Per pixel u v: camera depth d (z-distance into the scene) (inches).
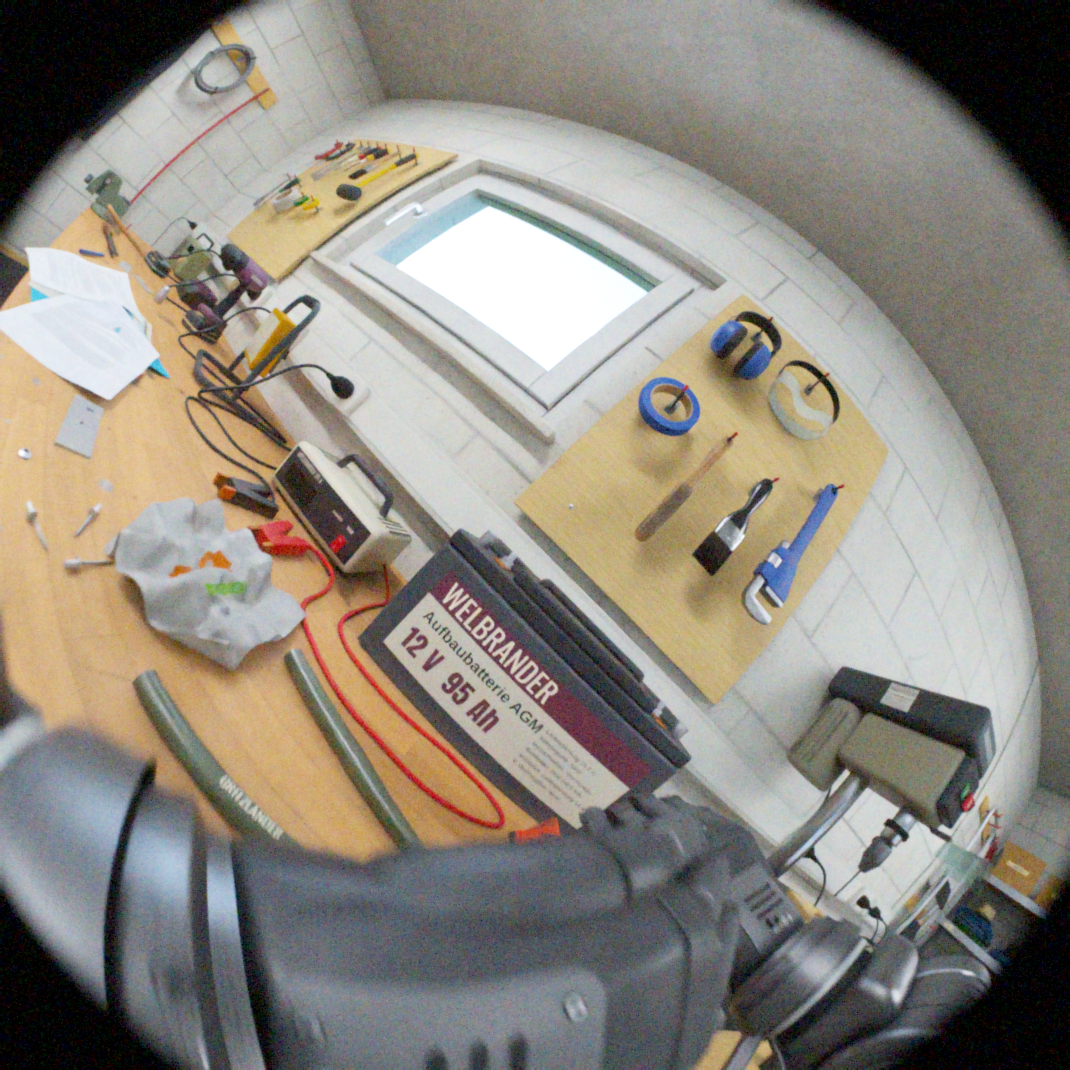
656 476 24.08
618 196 27.39
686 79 13.85
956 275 11.56
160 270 17.74
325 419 27.54
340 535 16.81
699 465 22.09
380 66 22.61
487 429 26.47
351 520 17.05
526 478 26.07
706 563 21.47
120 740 3.20
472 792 11.75
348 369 25.84
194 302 23.26
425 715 13.60
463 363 25.30
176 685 5.35
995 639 21.13
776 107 11.34
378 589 20.31
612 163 27.89
